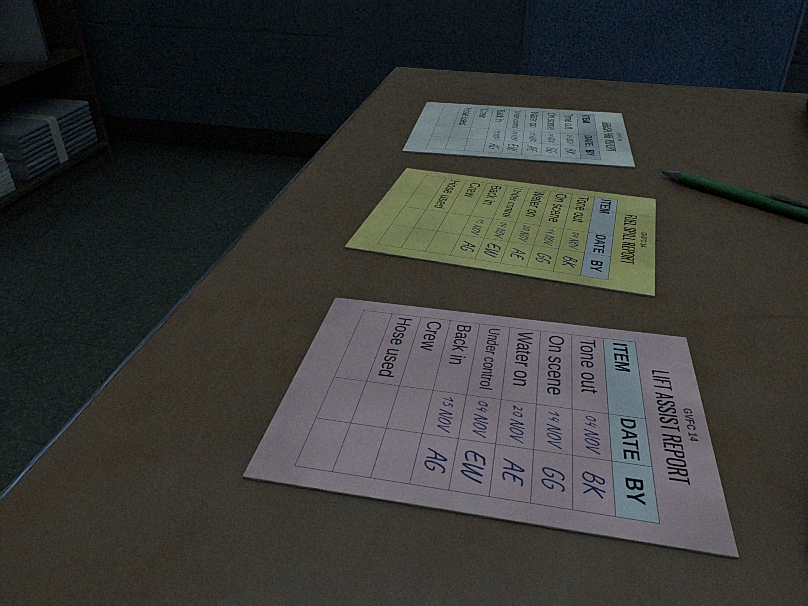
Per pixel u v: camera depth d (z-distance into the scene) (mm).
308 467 305
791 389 352
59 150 2261
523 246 475
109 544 273
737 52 1080
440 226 500
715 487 296
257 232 495
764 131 674
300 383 353
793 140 653
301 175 582
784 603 252
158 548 272
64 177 2305
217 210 2183
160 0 2348
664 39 1090
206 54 2418
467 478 300
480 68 2222
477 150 626
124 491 296
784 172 589
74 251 1960
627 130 676
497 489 295
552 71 1138
